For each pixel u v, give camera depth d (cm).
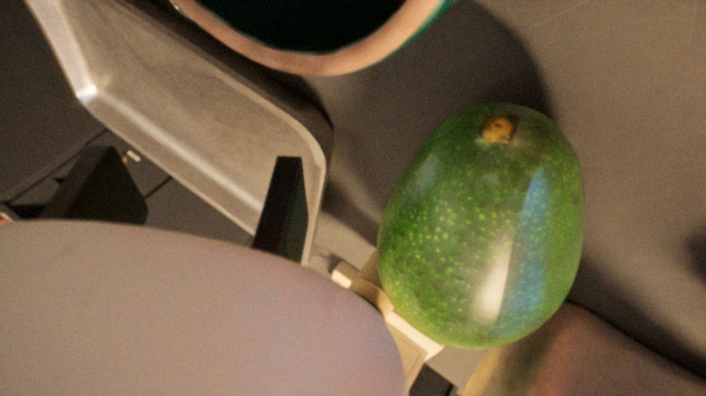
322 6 9.7
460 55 14.7
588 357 18.1
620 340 18.7
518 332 13.3
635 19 10.9
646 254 15.6
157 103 31.1
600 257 17.1
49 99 172.0
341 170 23.7
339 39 8.1
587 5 11.4
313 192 22.6
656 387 17.7
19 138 160.3
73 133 166.0
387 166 21.1
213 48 21.4
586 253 17.4
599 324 19.0
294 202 6.8
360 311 5.1
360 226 26.7
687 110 11.7
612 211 15.3
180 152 34.3
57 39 30.6
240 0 9.5
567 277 12.8
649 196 14.1
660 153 12.9
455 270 12.1
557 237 11.6
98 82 35.1
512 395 17.3
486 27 13.5
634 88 12.1
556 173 11.1
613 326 19.3
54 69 180.3
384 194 22.9
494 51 13.9
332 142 21.1
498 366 18.8
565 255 12.1
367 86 18.2
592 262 17.5
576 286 19.0
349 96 19.3
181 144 33.6
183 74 26.0
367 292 23.2
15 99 168.9
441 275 12.4
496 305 12.3
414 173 13.1
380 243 14.8
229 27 9.0
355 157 22.1
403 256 13.3
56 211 6.3
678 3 10.3
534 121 11.3
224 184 33.4
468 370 31.8
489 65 14.3
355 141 21.2
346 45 7.5
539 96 14.0
